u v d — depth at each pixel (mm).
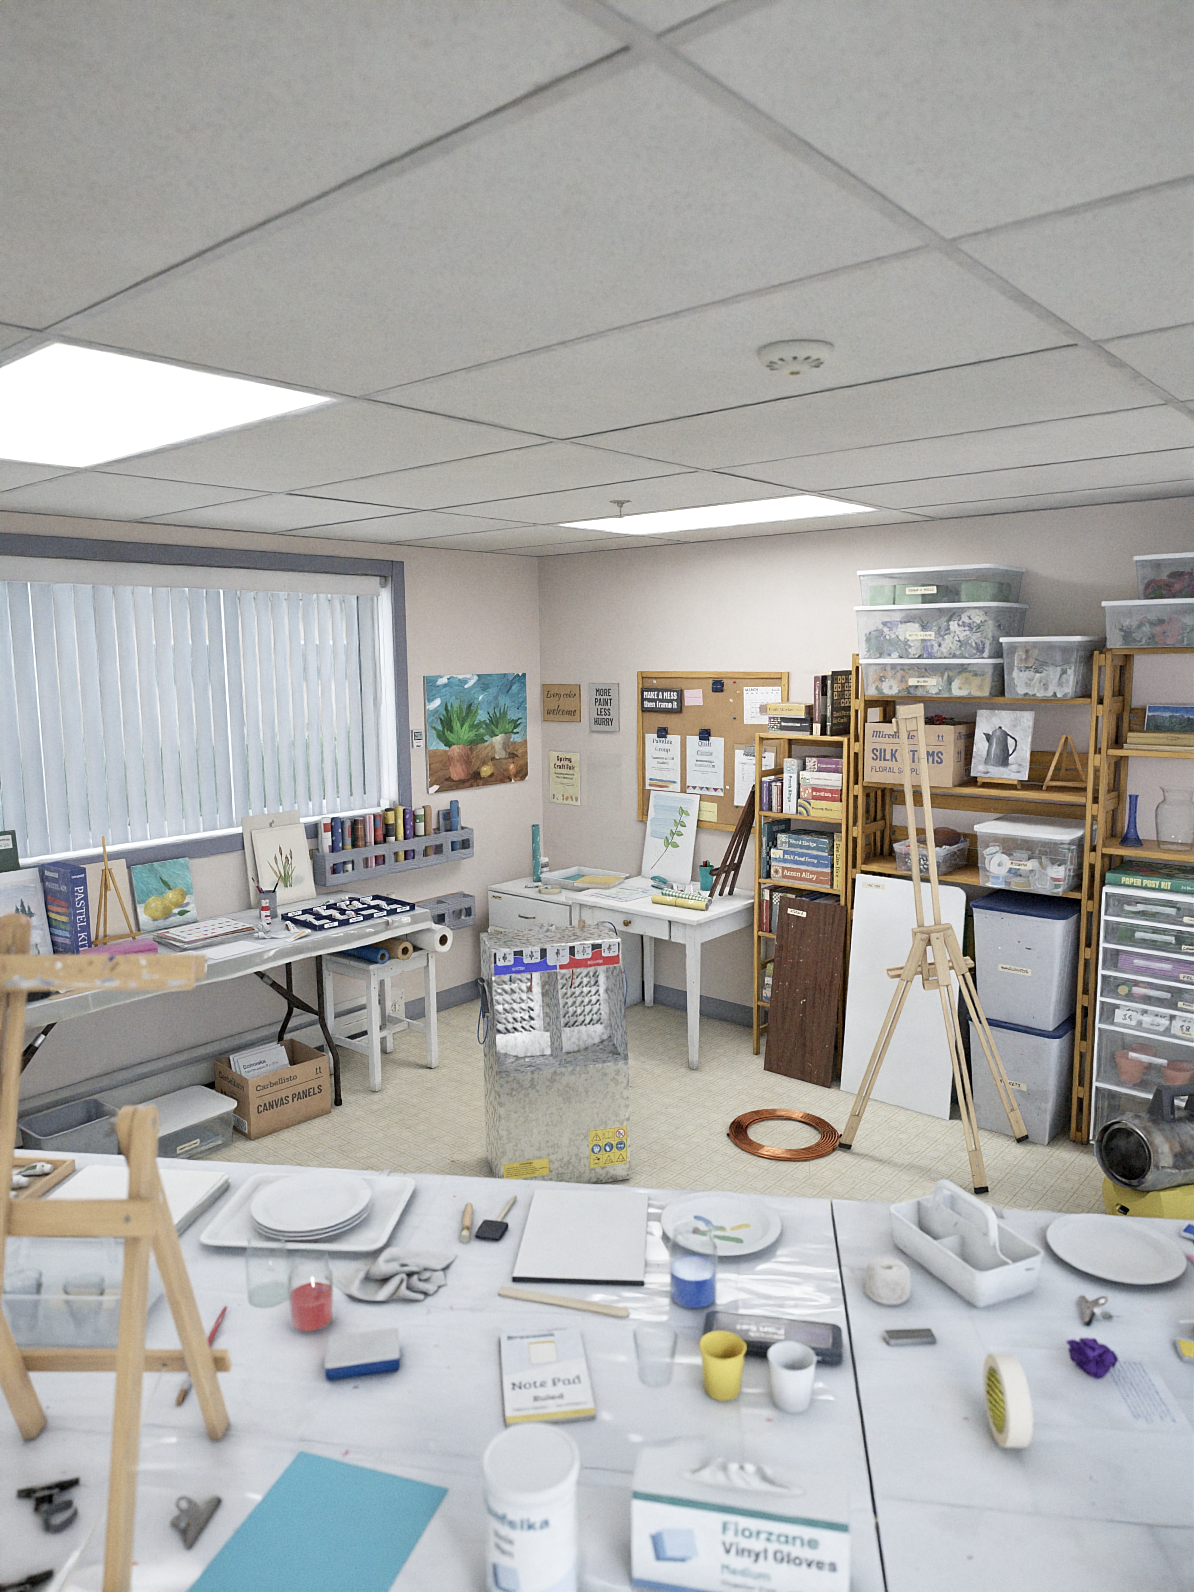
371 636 5153
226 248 1357
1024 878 3948
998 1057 3827
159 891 4233
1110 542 3920
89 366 1912
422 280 1486
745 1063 4731
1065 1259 1879
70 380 2007
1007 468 3116
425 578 5198
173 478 3107
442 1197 2155
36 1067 3977
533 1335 1702
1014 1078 3943
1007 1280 1779
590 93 995
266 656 4644
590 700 5617
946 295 1581
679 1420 1522
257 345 1787
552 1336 1700
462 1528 1339
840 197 1230
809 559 4721
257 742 4646
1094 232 1343
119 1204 1196
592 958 3651
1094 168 1162
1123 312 1665
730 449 2760
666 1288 1838
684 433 2552
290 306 1590
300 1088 4164
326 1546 1313
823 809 4482
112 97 991
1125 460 3007
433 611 5252
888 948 4300
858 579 4580
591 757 5677
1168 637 3514
